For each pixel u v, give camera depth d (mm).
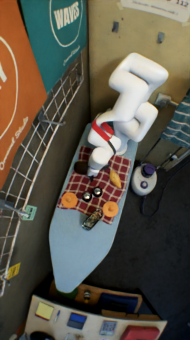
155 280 1447
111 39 595
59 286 715
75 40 359
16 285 581
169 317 1241
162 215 1708
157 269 1495
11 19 137
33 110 333
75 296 1153
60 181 999
